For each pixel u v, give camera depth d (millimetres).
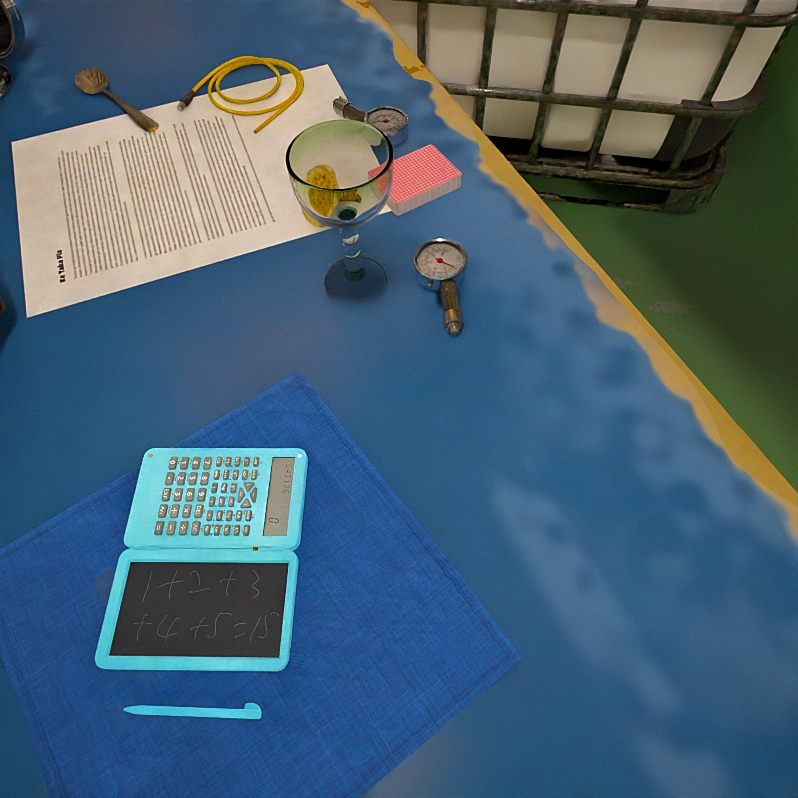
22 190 681
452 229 634
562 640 430
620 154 1602
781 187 1720
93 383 549
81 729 408
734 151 1801
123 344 570
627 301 582
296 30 830
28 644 436
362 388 539
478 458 502
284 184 675
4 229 651
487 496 485
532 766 392
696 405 522
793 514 471
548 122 1527
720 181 1605
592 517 474
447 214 645
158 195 671
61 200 671
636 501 480
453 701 411
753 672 416
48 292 604
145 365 557
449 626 435
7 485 500
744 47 1287
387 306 585
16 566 465
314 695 415
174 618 435
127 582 449
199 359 559
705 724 401
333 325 575
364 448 509
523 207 647
